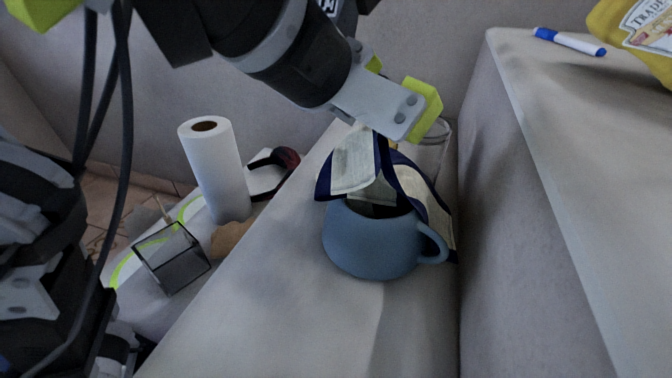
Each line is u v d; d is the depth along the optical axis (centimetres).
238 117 81.6
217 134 45.9
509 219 20.3
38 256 15.1
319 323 25.9
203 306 26.9
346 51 16.8
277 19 12.4
